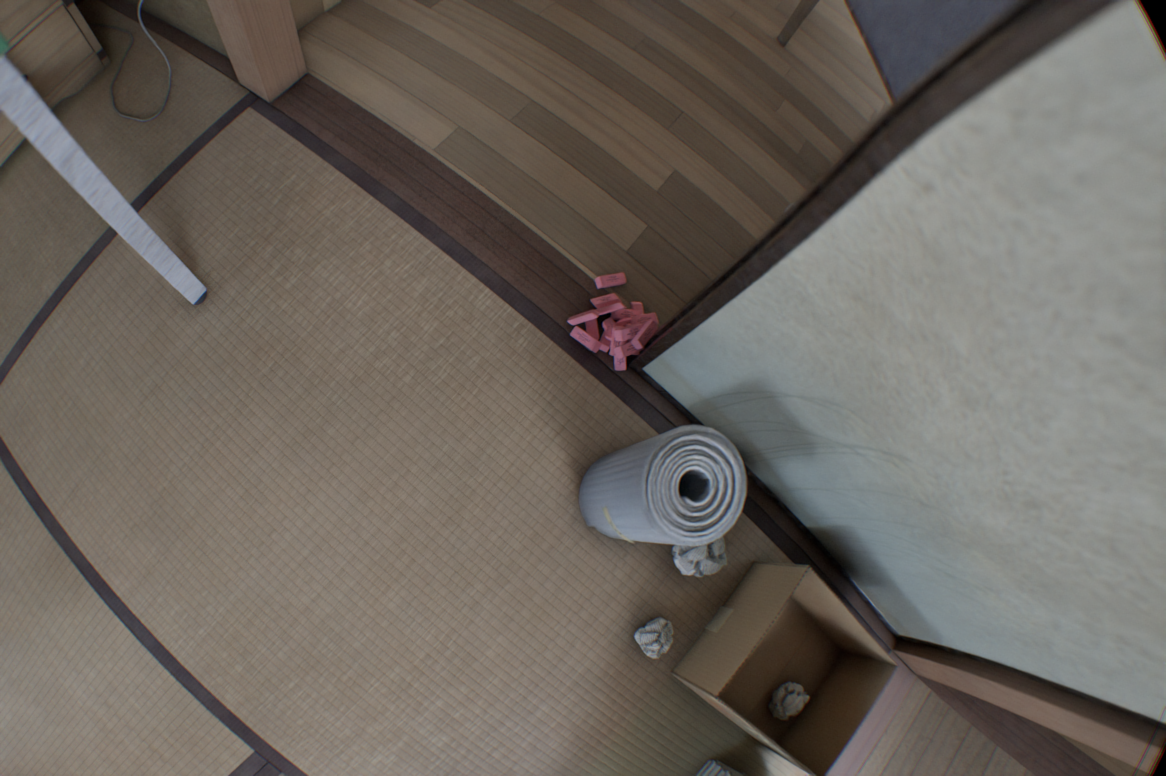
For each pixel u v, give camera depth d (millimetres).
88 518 963
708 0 1210
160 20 1187
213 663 919
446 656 926
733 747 880
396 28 1159
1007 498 443
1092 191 247
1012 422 381
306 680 916
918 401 479
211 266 1051
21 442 987
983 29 254
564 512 971
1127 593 433
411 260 1051
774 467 877
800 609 923
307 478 980
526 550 959
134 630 925
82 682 900
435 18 1166
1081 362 310
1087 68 220
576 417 1000
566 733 898
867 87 1177
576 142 1101
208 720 897
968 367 385
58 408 1000
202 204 1076
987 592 573
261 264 1051
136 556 952
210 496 973
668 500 681
